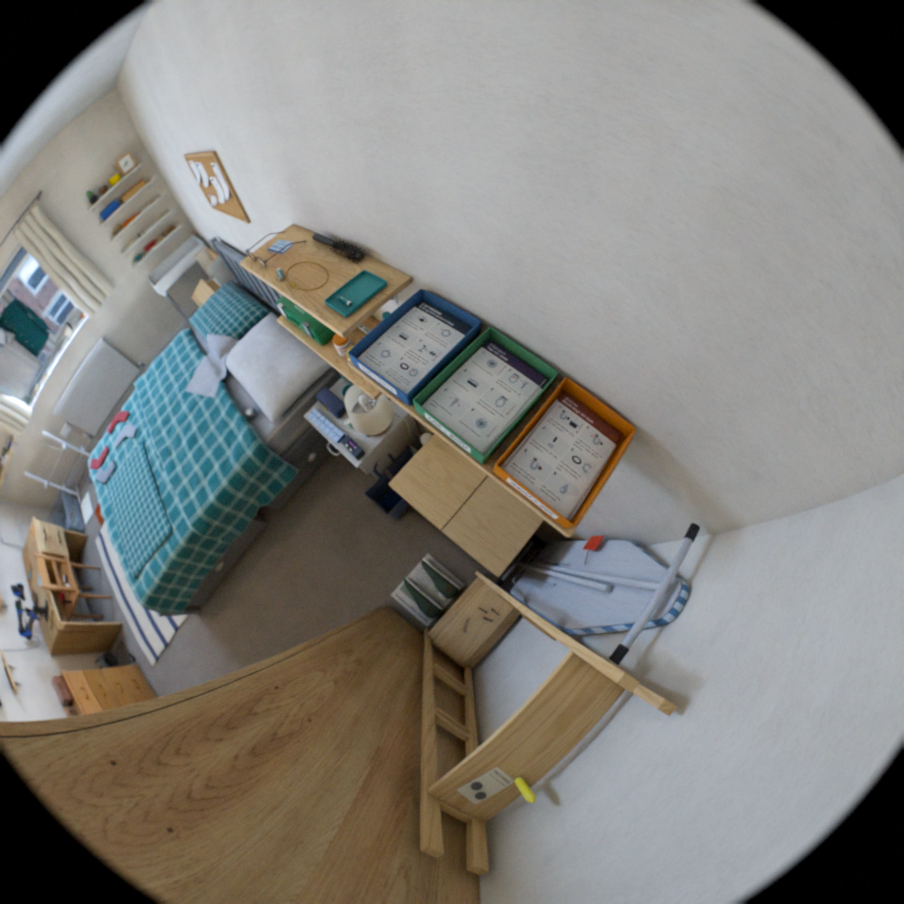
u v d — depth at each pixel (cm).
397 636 138.6
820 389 22.9
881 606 10.3
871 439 17.9
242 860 9.9
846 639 13.6
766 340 26.4
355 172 50.5
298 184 64.3
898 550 10.9
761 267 21.0
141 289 188.8
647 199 25.6
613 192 27.8
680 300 32.9
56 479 178.9
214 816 14.4
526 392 63.5
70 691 67.8
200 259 187.8
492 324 66.6
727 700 26.4
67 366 153.4
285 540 190.3
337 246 72.7
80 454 202.7
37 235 59.4
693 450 50.4
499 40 16.4
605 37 10.9
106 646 148.3
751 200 16.5
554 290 47.7
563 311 50.0
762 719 18.2
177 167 100.5
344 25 17.9
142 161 107.9
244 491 149.9
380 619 143.7
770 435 34.2
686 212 23.5
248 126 49.6
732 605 40.6
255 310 172.5
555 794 36.8
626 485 77.2
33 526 117.8
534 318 56.4
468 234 49.4
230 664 160.8
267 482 161.6
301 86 32.8
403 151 40.2
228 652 163.8
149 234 162.3
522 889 16.2
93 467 149.6
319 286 72.0
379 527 192.2
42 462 155.9
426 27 16.9
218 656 162.2
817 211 11.0
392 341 68.8
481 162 35.1
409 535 190.1
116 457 153.0
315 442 186.1
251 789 23.3
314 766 36.9
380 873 18.4
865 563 16.4
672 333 37.6
